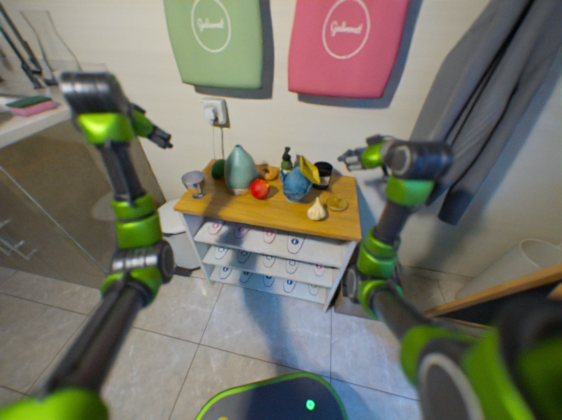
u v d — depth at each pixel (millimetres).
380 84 612
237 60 643
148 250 448
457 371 194
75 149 748
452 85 569
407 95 680
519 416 131
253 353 973
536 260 929
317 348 991
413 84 658
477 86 533
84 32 750
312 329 1049
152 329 1038
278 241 891
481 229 961
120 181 418
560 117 638
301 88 656
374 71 591
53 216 713
